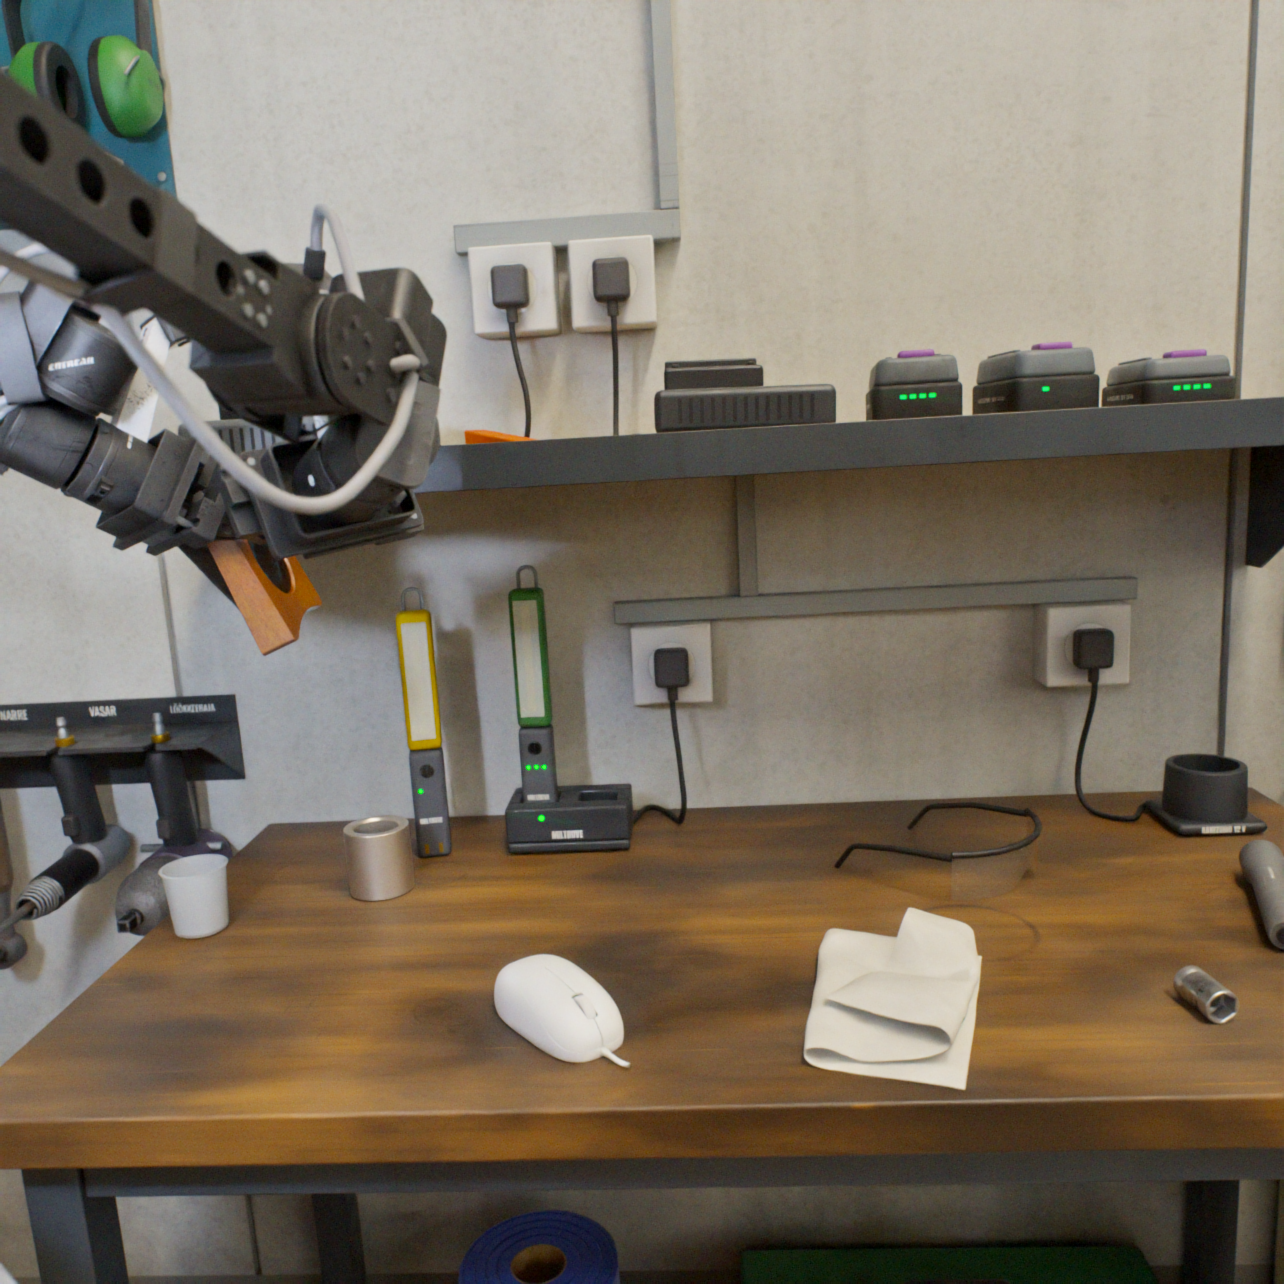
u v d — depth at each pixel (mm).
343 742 1247
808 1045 708
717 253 1126
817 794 1229
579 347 1151
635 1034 757
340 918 979
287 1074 732
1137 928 872
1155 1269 1318
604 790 1144
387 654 1224
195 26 1111
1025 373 935
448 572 1203
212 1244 1381
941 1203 1317
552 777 1114
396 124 1119
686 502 1175
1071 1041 718
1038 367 934
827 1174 724
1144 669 1183
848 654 1197
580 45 1095
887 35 1079
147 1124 692
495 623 1211
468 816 1238
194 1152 694
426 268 1144
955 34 1076
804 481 1165
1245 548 1154
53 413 712
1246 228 1099
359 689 1234
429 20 1098
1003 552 1168
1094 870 990
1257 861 918
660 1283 1358
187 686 1244
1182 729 1193
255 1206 1368
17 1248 1398
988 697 1198
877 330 1132
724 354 1144
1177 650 1178
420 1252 1368
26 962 1320
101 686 1249
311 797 1261
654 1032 758
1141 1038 717
